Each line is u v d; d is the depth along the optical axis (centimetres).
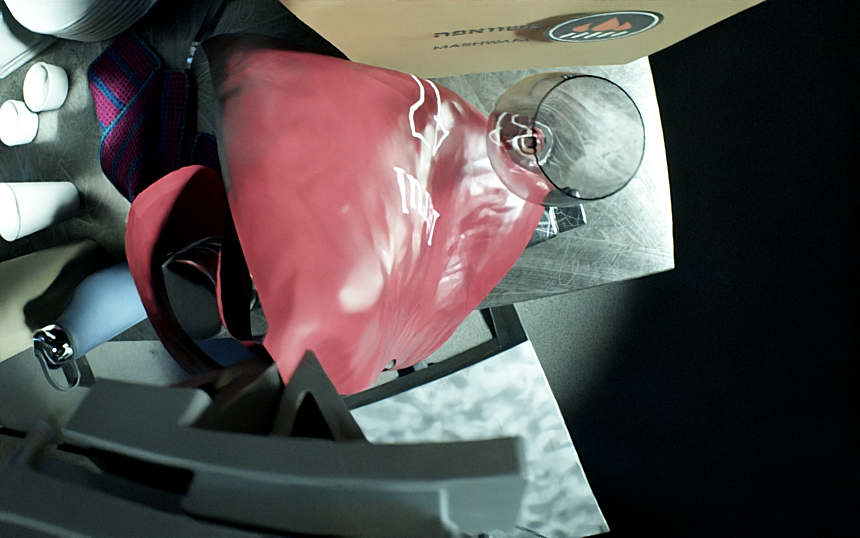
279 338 11.1
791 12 91.0
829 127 93.1
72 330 31.6
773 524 114.9
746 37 94.2
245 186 15.6
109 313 35.4
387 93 24.9
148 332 52.8
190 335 21.0
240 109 19.6
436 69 34.1
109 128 47.2
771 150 97.1
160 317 15.6
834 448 106.5
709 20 19.6
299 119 19.2
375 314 15.3
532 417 49.4
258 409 9.1
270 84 21.0
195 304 20.6
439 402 52.4
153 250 19.3
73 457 177.8
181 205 20.0
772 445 110.5
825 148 94.0
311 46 40.9
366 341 15.1
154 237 19.4
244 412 8.4
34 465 6.7
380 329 16.6
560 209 34.2
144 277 16.7
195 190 19.7
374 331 15.7
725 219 103.7
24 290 37.6
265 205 14.9
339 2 16.7
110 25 40.7
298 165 17.0
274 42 28.2
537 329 126.4
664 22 19.7
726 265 105.5
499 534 53.9
